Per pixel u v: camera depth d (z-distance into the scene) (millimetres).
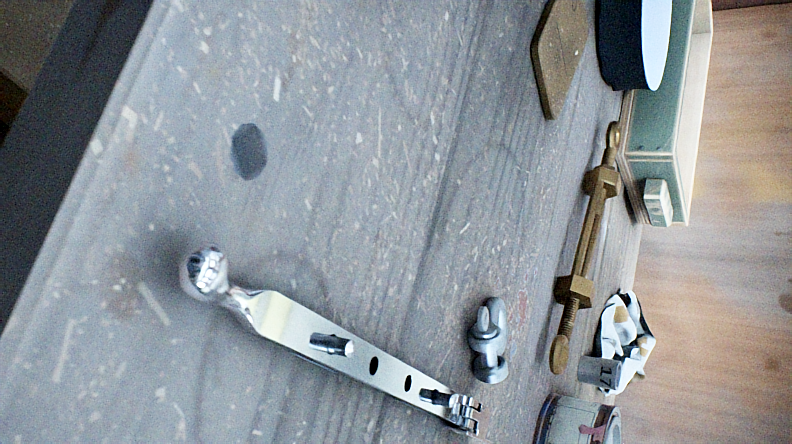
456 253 334
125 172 162
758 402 686
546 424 473
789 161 767
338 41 233
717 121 830
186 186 179
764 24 850
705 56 774
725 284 748
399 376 271
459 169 329
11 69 705
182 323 181
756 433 675
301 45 216
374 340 270
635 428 735
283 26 207
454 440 351
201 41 179
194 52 177
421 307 305
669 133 600
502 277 394
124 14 175
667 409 726
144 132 166
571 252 524
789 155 769
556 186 474
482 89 346
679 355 742
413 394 283
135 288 167
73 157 158
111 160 158
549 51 415
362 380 246
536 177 434
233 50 190
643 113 620
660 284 784
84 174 154
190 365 185
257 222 204
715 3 886
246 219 200
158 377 176
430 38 292
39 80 185
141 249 168
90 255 155
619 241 678
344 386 254
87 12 187
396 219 278
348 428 259
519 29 386
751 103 817
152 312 172
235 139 193
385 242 272
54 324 149
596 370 559
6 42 698
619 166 640
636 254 767
